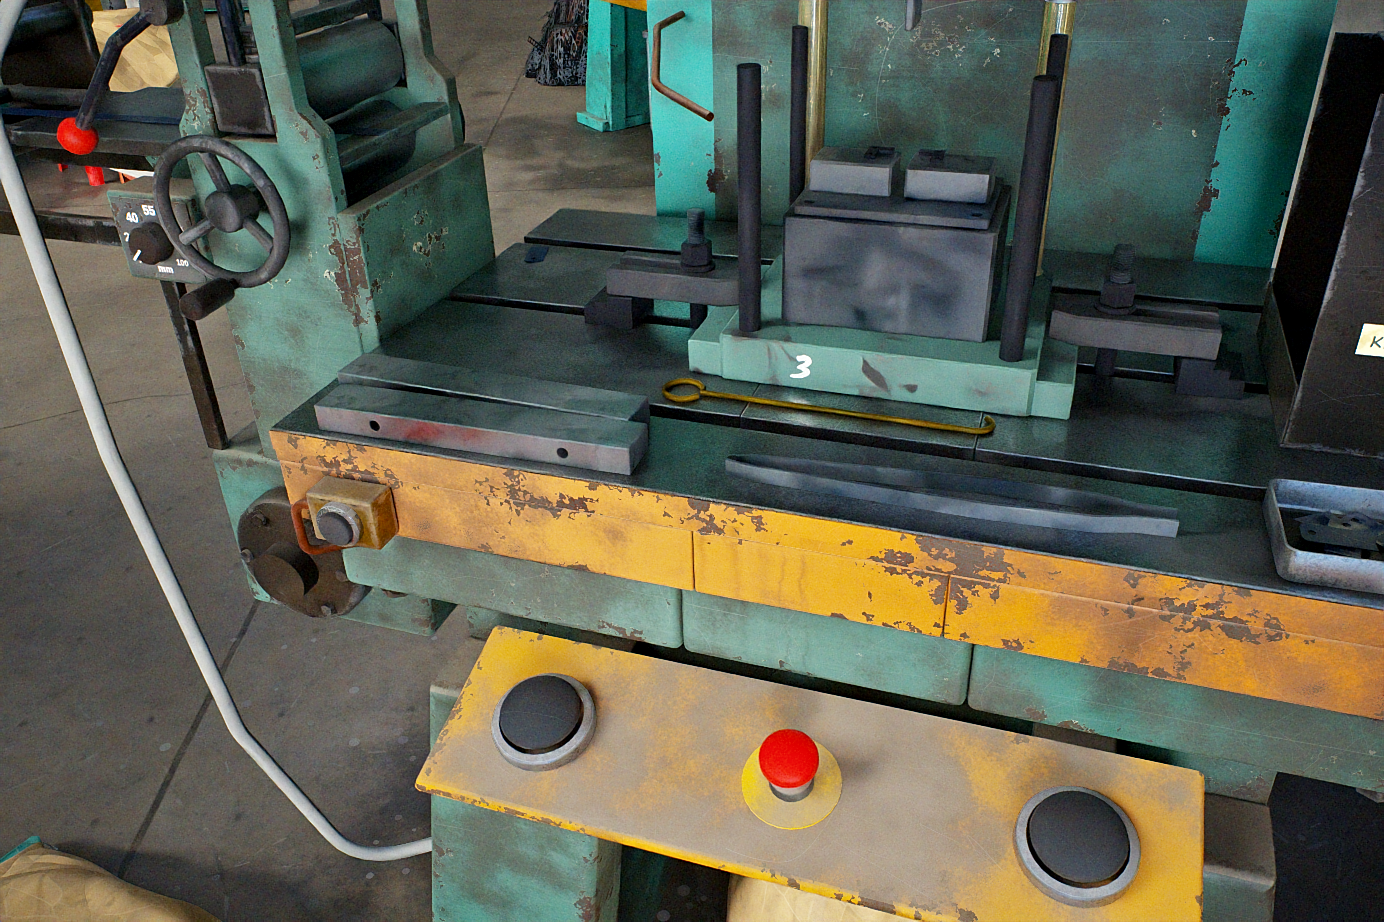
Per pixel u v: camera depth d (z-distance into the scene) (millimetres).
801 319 922
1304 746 741
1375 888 1476
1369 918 1438
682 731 844
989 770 793
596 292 1097
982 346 876
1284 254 931
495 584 914
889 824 775
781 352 899
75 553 2226
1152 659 723
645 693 871
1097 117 1109
